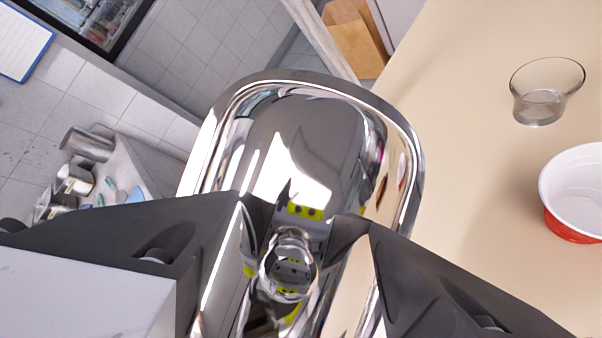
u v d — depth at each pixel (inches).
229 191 4.06
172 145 53.98
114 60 63.51
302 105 4.23
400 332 2.93
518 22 15.22
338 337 4.53
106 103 44.17
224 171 4.71
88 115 43.22
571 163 8.84
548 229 11.08
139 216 2.50
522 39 14.72
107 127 45.39
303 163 4.18
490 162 13.27
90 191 40.77
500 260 11.58
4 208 40.92
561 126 12.19
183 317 2.16
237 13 74.60
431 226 13.68
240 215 4.30
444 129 15.27
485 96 14.67
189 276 2.01
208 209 3.12
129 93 45.72
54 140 41.67
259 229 4.19
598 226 10.26
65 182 38.04
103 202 35.57
